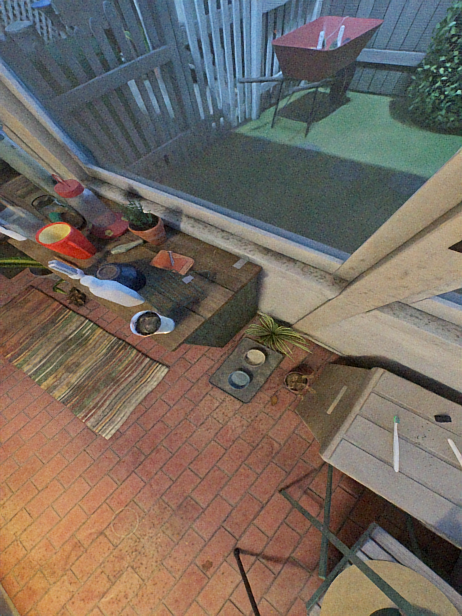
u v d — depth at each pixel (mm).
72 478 1044
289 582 827
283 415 1072
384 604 496
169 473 1015
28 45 391
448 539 526
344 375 874
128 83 350
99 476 1037
